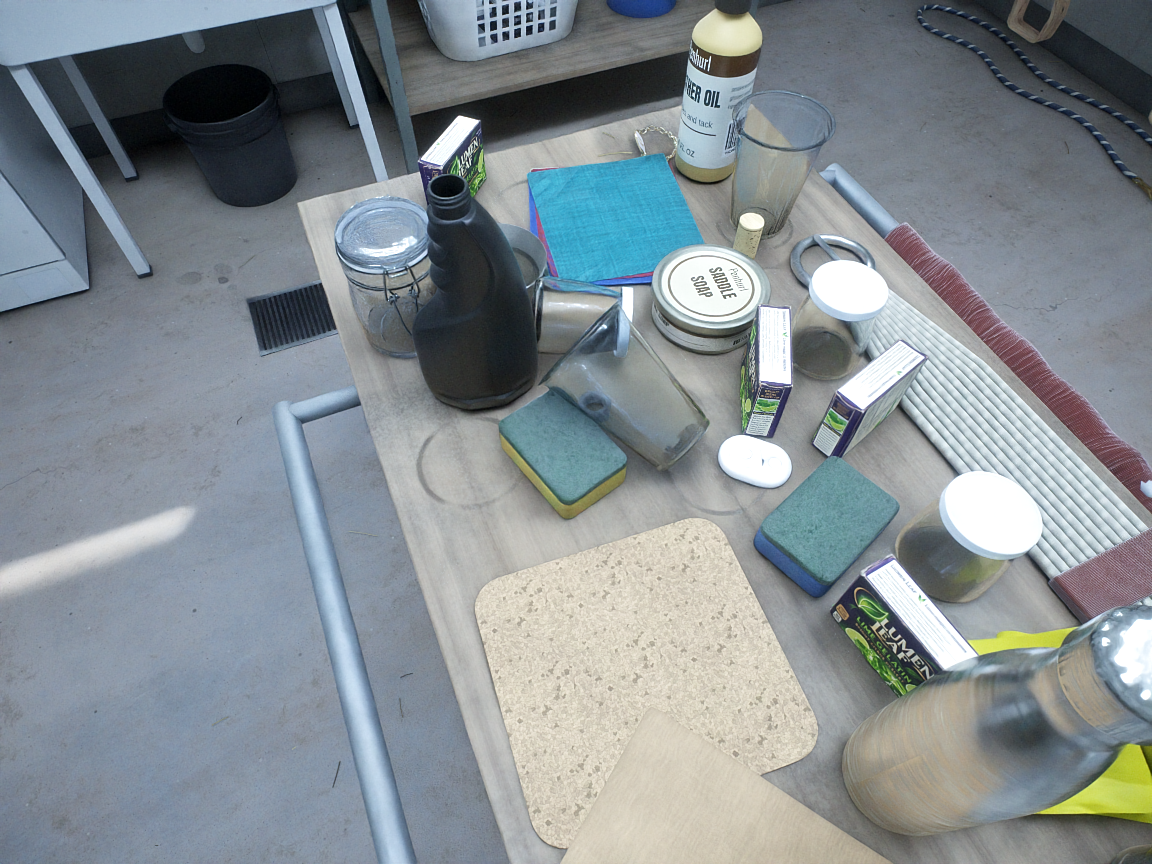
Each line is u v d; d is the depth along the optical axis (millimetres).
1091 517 558
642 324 680
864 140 2200
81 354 1718
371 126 1791
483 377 578
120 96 2043
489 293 509
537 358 605
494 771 464
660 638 509
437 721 1258
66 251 1751
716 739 472
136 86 2040
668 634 510
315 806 1184
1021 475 577
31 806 1182
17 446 1573
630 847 434
